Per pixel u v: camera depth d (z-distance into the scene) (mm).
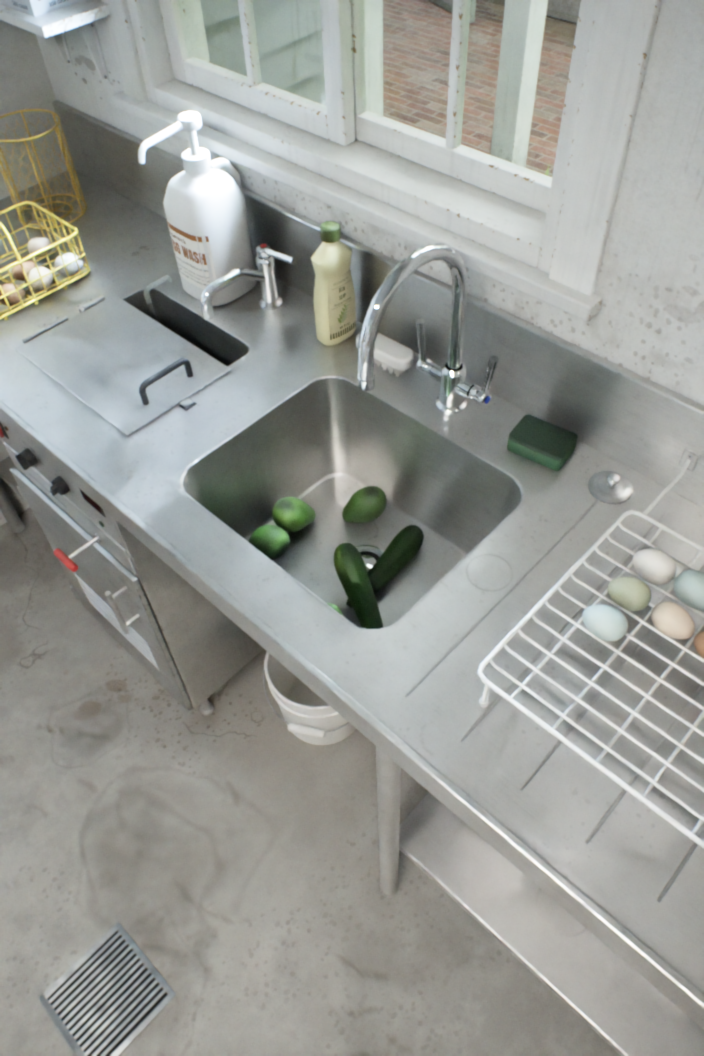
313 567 1446
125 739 1954
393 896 1693
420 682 1018
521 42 3107
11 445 1584
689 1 825
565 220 1073
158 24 1513
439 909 1676
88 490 1294
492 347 1305
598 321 1147
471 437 1305
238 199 1456
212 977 1611
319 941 1646
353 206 1317
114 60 1612
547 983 1373
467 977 1592
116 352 1479
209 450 1310
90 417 1375
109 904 1709
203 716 1985
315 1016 1559
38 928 1683
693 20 833
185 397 1389
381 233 1359
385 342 1410
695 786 919
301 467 1517
